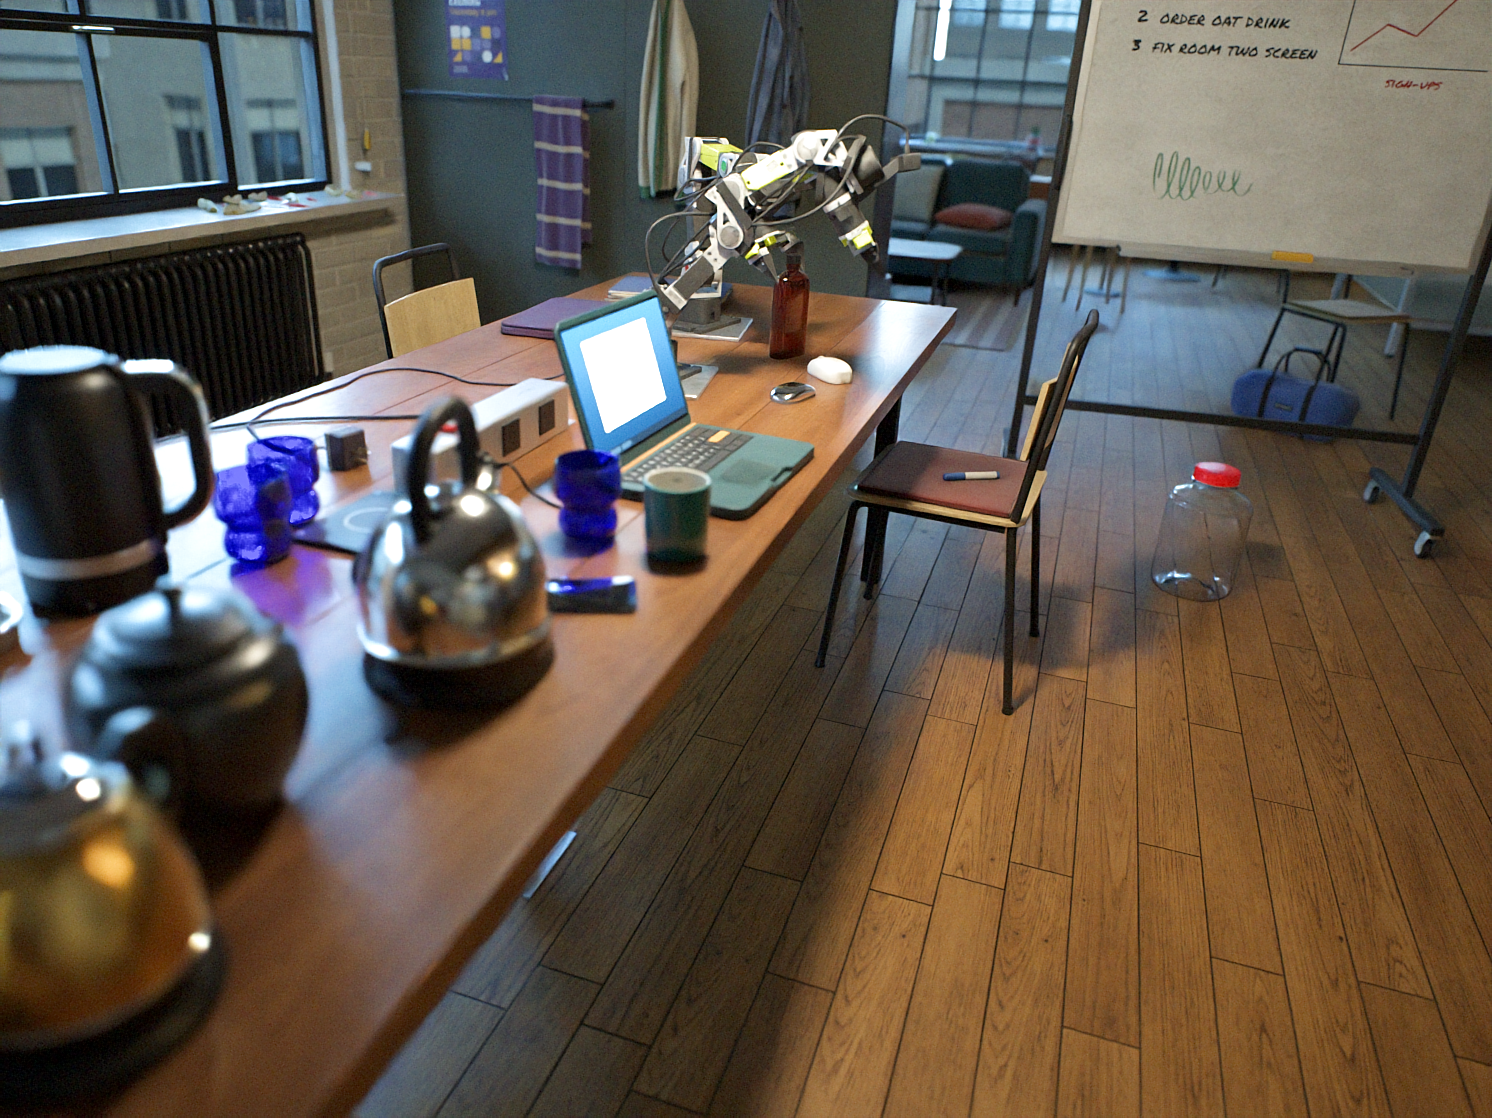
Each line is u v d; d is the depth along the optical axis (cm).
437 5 405.3
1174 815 209.8
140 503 111.4
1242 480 396.3
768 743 225.2
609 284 291.2
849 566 308.8
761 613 279.2
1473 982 173.5
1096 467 401.4
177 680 73.8
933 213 728.0
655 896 182.1
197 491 115.1
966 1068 153.4
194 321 332.9
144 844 61.3
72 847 58.0
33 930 56.8
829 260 393.7
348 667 103.8
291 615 112.7
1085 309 690.3
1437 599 308.6
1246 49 311.2
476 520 96.0
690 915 178.3
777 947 172.8
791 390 194.5
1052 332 620.0
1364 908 188.2
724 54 378.2
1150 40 315.2
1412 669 269.3
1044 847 198.9
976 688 250.1
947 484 239.7
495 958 167.7
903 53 382.1
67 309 299.0
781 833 198.8
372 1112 142.3
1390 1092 153.3
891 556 316.9
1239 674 262.5
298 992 67.8
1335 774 225.4
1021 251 663.8
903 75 388.9
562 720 97.3
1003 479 245.0
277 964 69.8
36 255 270.9
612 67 392.7
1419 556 334.2
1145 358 571.0
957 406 467.7
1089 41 318.3
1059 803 211.4
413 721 96.0
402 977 69.3
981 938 176.9
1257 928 182.3
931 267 687.0
